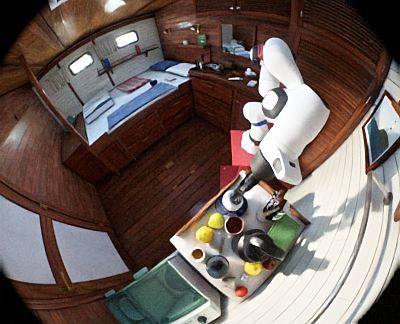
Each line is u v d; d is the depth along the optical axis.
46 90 0.956
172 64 1.939
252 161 0.307
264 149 0.263
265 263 0.433
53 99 1.167
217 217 0.545
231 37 1.091
